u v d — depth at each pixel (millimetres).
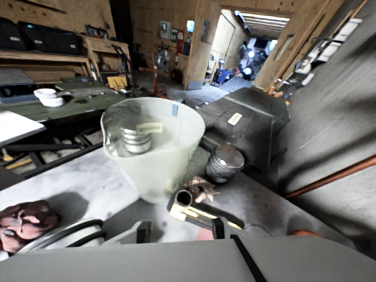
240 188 266
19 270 50
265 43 6103
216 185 259
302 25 1976
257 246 60
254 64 5580
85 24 2325
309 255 53
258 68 7731
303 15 2007
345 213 266
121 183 218
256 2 2539
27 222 131
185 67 3884
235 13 4212
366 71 479
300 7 2250
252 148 394
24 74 911
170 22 3805
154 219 186
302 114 801
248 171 381
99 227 137
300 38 1953
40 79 2011
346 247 57
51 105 871
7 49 1654
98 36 2246
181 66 3952
